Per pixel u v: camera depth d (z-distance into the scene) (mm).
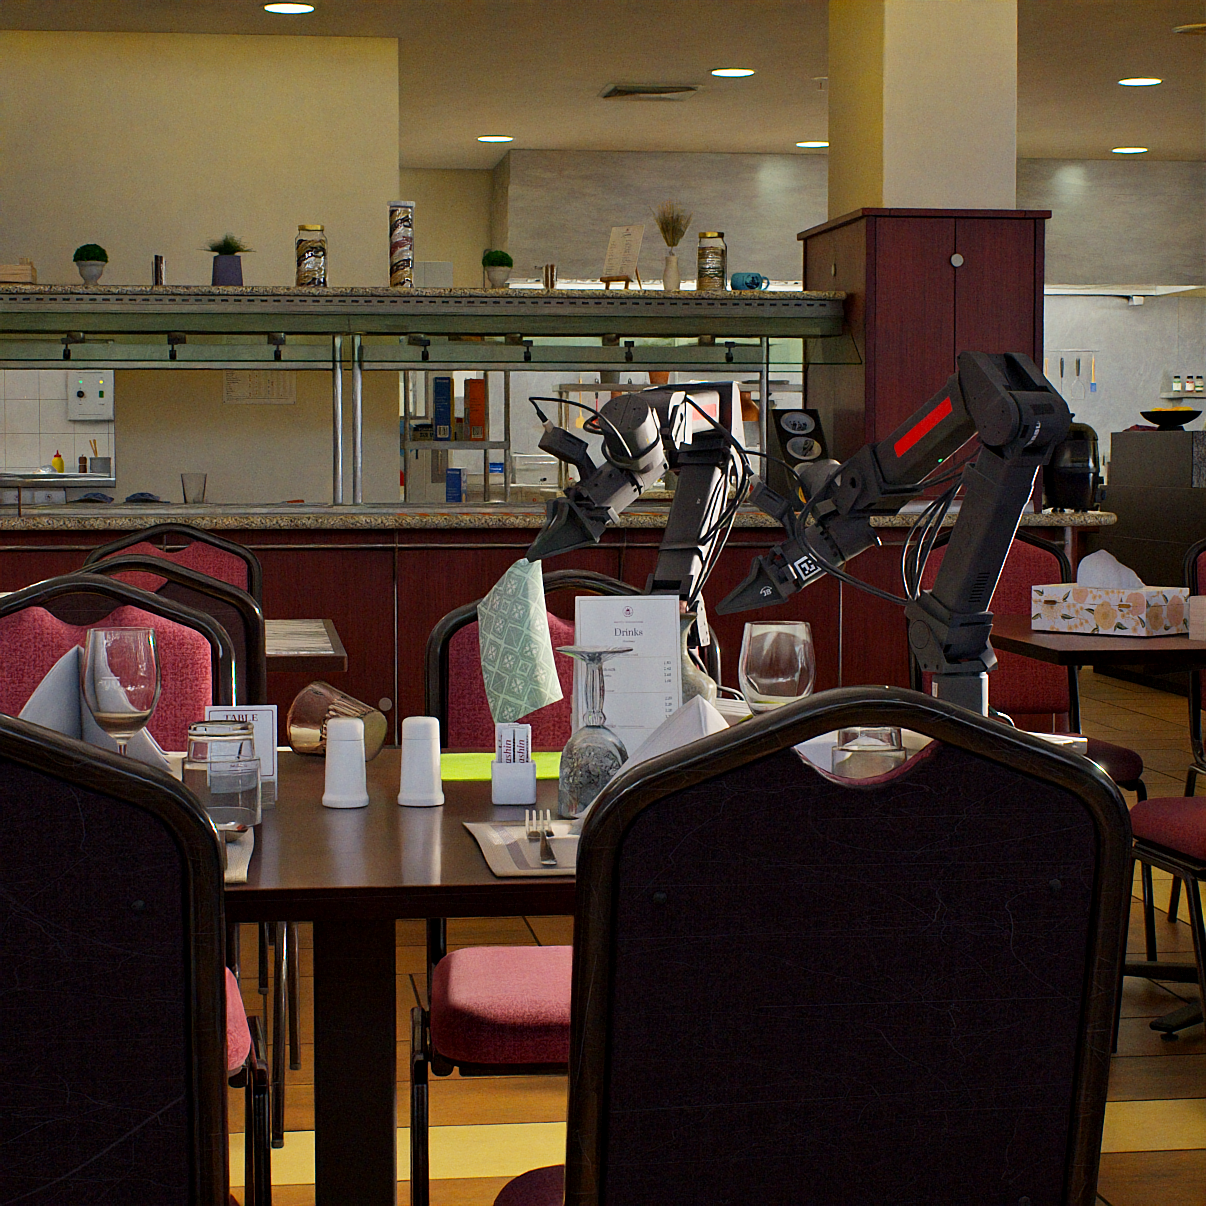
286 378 10373
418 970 5402
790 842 1746
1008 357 2776
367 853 2232
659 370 8665
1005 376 2759
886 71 8287
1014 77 8345
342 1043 2507
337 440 8437
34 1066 1730
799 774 1733
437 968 3201
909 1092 1817
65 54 10184
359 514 8015
